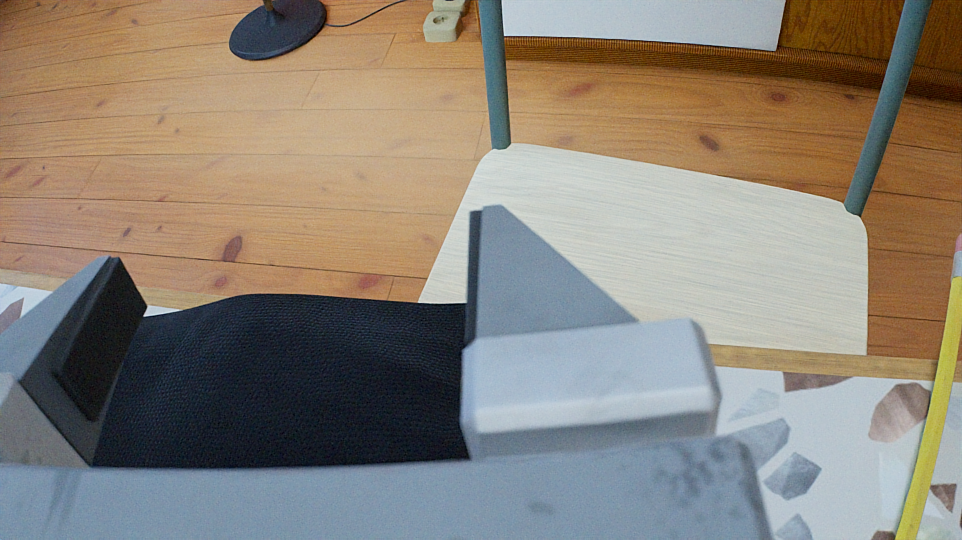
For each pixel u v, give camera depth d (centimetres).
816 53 124.4
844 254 56.6
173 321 24.3
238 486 5.5
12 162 157.3
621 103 135.4
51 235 137.4
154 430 20.7
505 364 6.6
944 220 109.5
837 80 131.8
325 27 165.4
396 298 115.2
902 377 20.9
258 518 5.2
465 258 61.5
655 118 131.9
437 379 21.5
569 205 63.5
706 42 127.7
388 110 142.9
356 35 161.1
